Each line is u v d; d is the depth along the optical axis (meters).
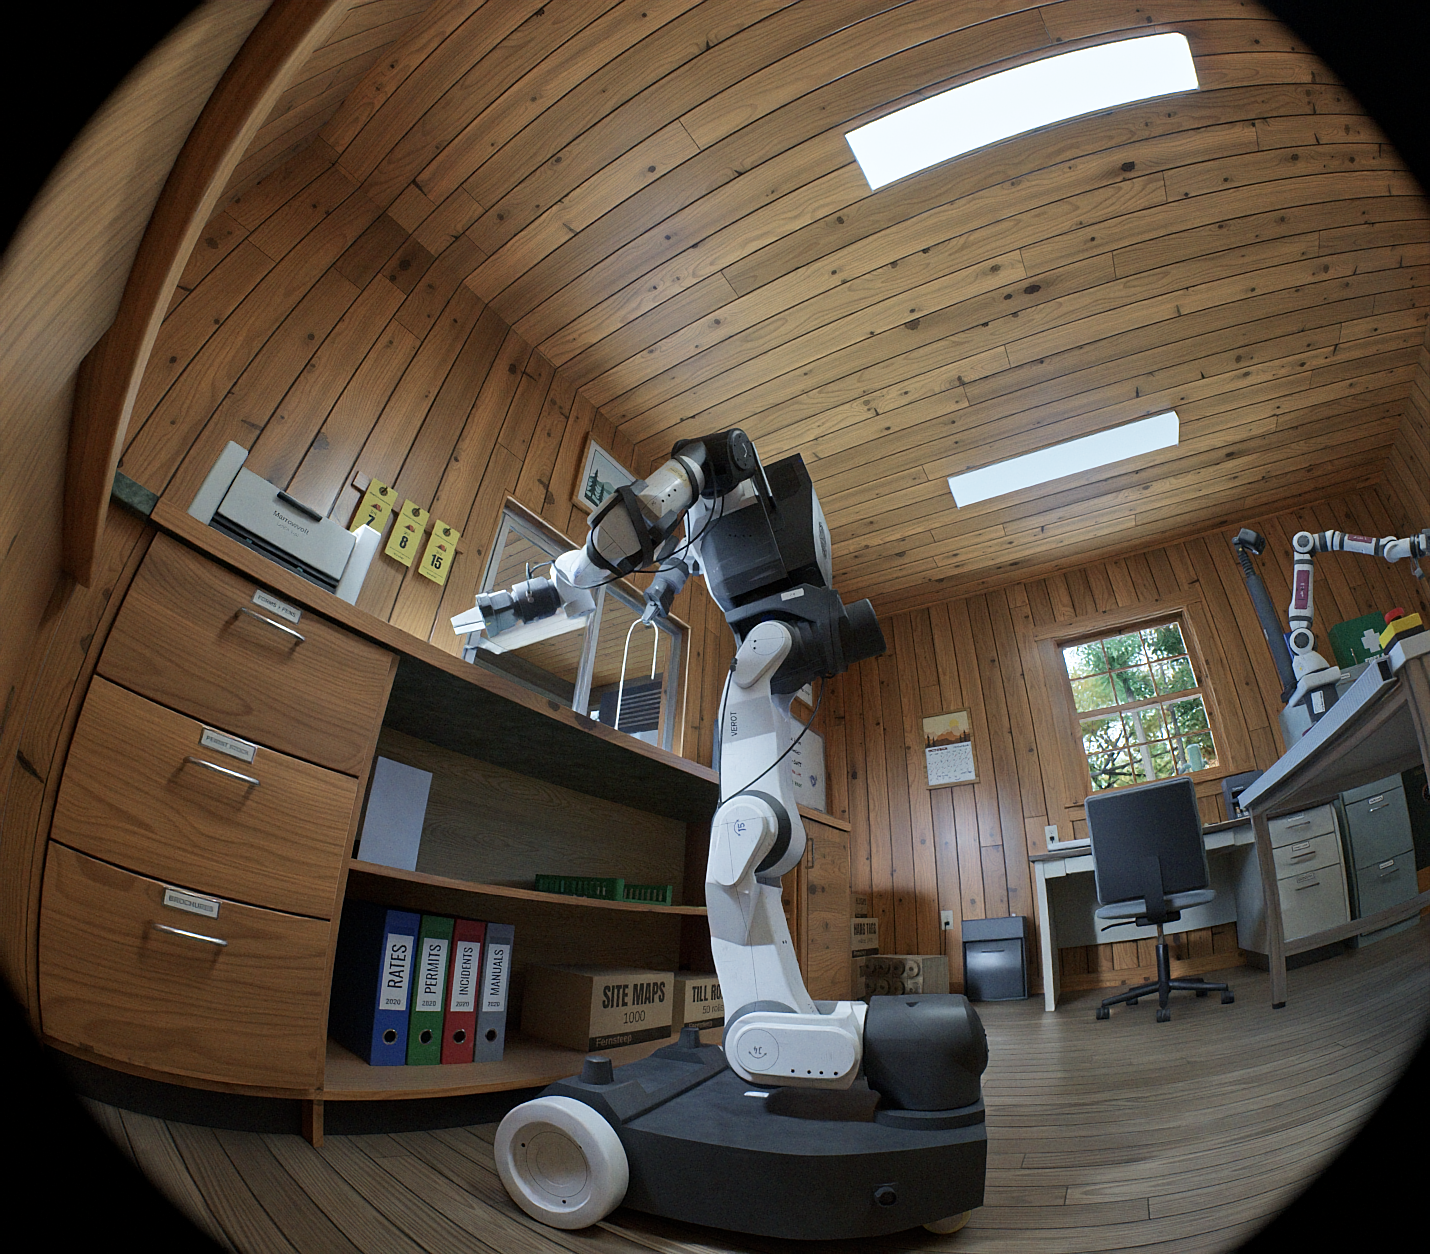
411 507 1.616
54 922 0.367
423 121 1.413
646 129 1.519
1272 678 2.597
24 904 0.339
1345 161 1.010
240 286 1.201
